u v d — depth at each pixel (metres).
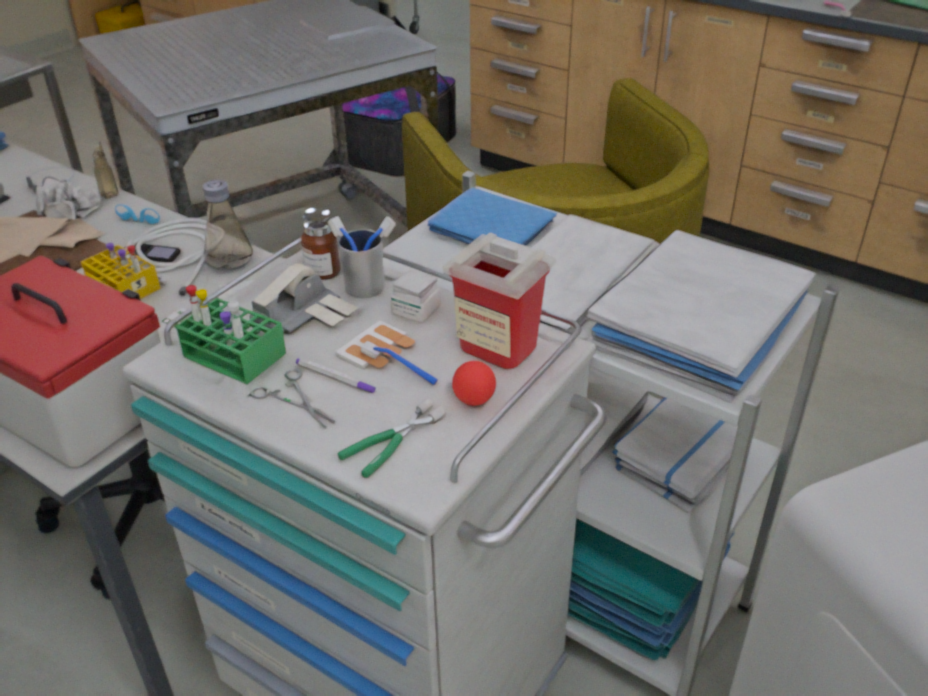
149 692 1.891
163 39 2.956
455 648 1.356
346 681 1.445
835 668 1.234
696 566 1.630
